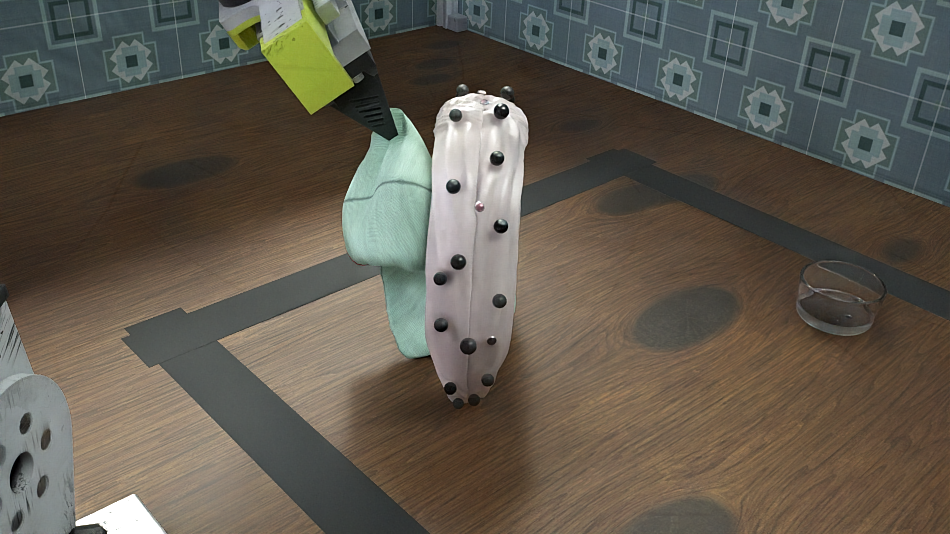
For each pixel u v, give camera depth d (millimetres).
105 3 887
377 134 481
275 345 571
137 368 546
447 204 456
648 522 457
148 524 424
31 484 269
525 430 512
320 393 533
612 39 993
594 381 553
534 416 523
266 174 780
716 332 603
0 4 825
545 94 974
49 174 764
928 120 768
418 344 558
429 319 468
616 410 530
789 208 764
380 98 459
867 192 797
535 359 569
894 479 490
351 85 367
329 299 618
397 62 1045
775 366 573
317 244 681
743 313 624
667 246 700
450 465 486
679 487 478
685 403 538
